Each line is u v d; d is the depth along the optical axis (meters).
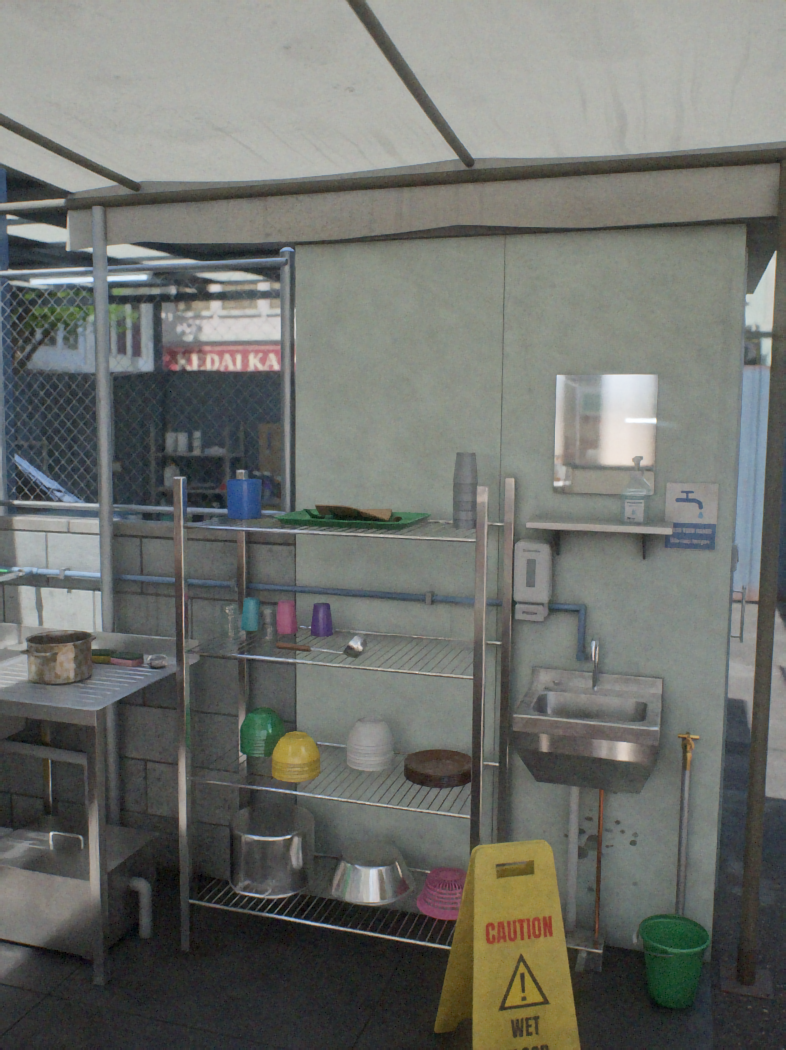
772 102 2.269
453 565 3.030
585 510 2.887
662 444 2.799
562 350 2.859
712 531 2.776
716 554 2.785
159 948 2.960
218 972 2.835
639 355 2.794
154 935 3.035
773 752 4.793
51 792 3.400
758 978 2.824
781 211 2.561
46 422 10.880
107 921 2.766
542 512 2.927
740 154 2.577
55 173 3.029
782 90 2.195
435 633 3.071
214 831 3.400
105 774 3.412
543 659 2.973
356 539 3.120
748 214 2.604
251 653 3.281
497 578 2.992
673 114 2.363
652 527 2.676
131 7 1.886
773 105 2.288
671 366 2.770
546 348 2.873
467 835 3.109
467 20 1.924
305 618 3.205
